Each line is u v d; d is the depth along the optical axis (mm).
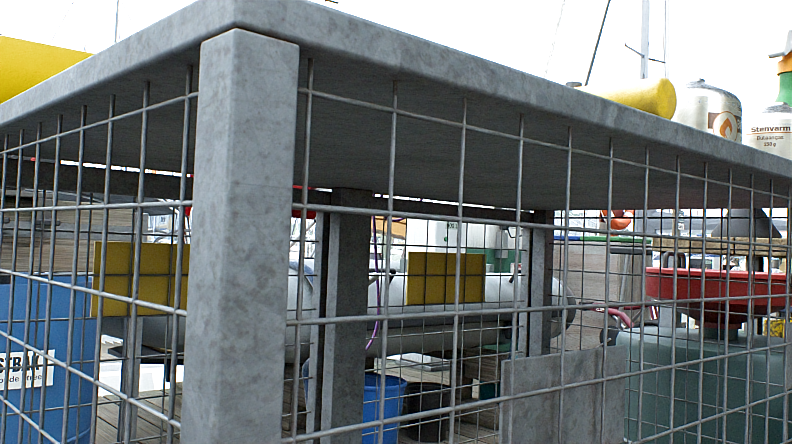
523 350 1327
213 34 269
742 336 1377
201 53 274
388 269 324
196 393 260
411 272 1132
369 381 2776
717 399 1065
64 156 726
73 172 761
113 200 6703
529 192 933
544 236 1308
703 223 561
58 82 420
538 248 1317
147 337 2218
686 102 691
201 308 261
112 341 5884
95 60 371
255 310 260
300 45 277
